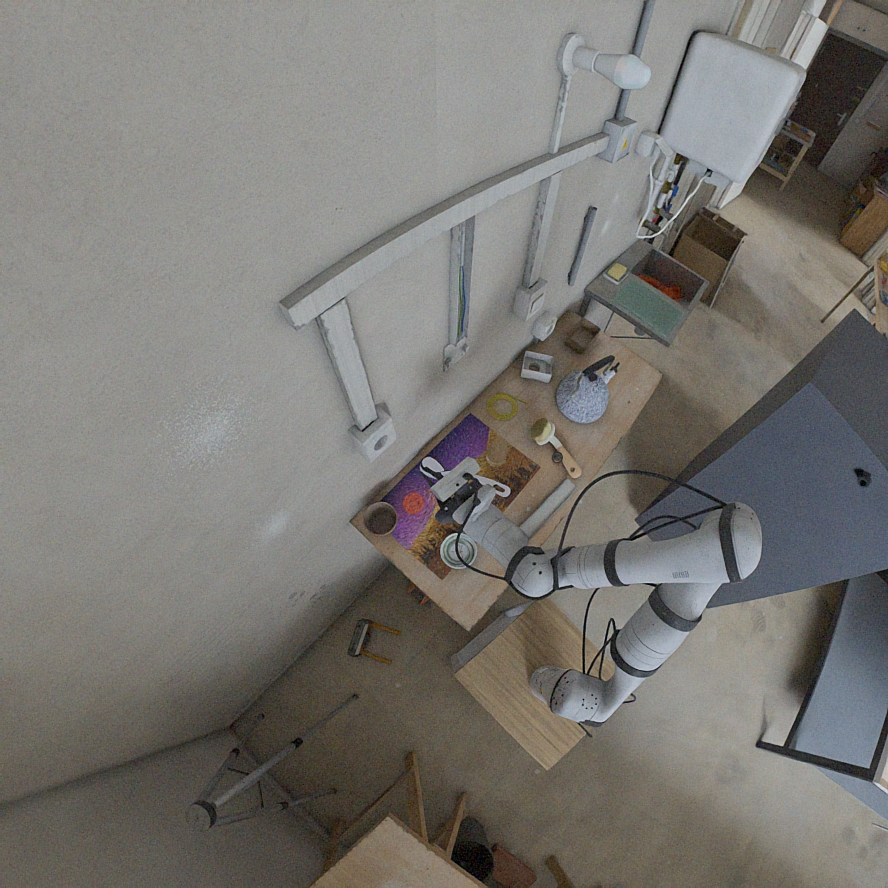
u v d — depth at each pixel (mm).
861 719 1192
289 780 1340
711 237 2760
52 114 152
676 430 2159
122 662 572
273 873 837
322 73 281
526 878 1123
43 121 150
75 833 503
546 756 821
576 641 956
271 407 565
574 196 872
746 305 2715
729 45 644
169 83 197
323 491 863
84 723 549
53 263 214
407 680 1581
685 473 1708
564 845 1231
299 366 560
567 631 969
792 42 1832
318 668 1585
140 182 234
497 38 378
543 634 966
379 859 685
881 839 1050
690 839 1198
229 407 493
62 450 308
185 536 560
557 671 791
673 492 1492
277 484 700
